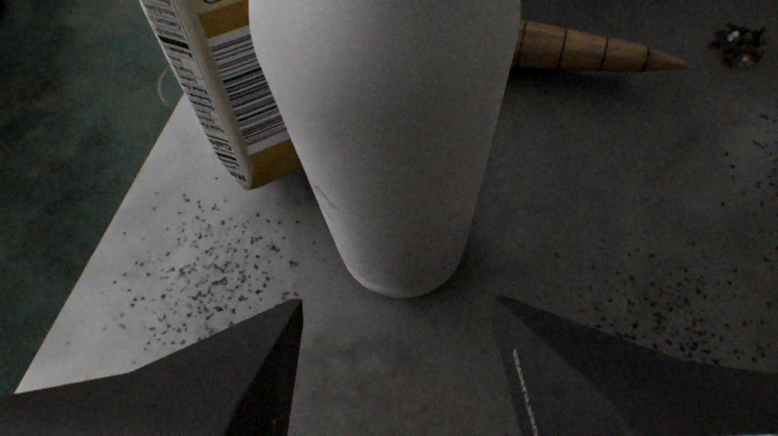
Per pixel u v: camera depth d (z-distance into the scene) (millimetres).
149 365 68
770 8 345
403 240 186
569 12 351
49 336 275
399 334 267
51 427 52
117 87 1432
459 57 109
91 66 1468
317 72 110
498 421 247
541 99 323
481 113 131
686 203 290
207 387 61
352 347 265
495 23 112
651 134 309
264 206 301
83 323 277
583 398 63
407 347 264
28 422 53
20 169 1335
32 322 1165
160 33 186
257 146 248
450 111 119
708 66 327
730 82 322
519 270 278
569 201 293
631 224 286
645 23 344
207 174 311
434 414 250
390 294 259
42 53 1497
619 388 60
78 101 1419
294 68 113
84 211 1276
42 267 1219
